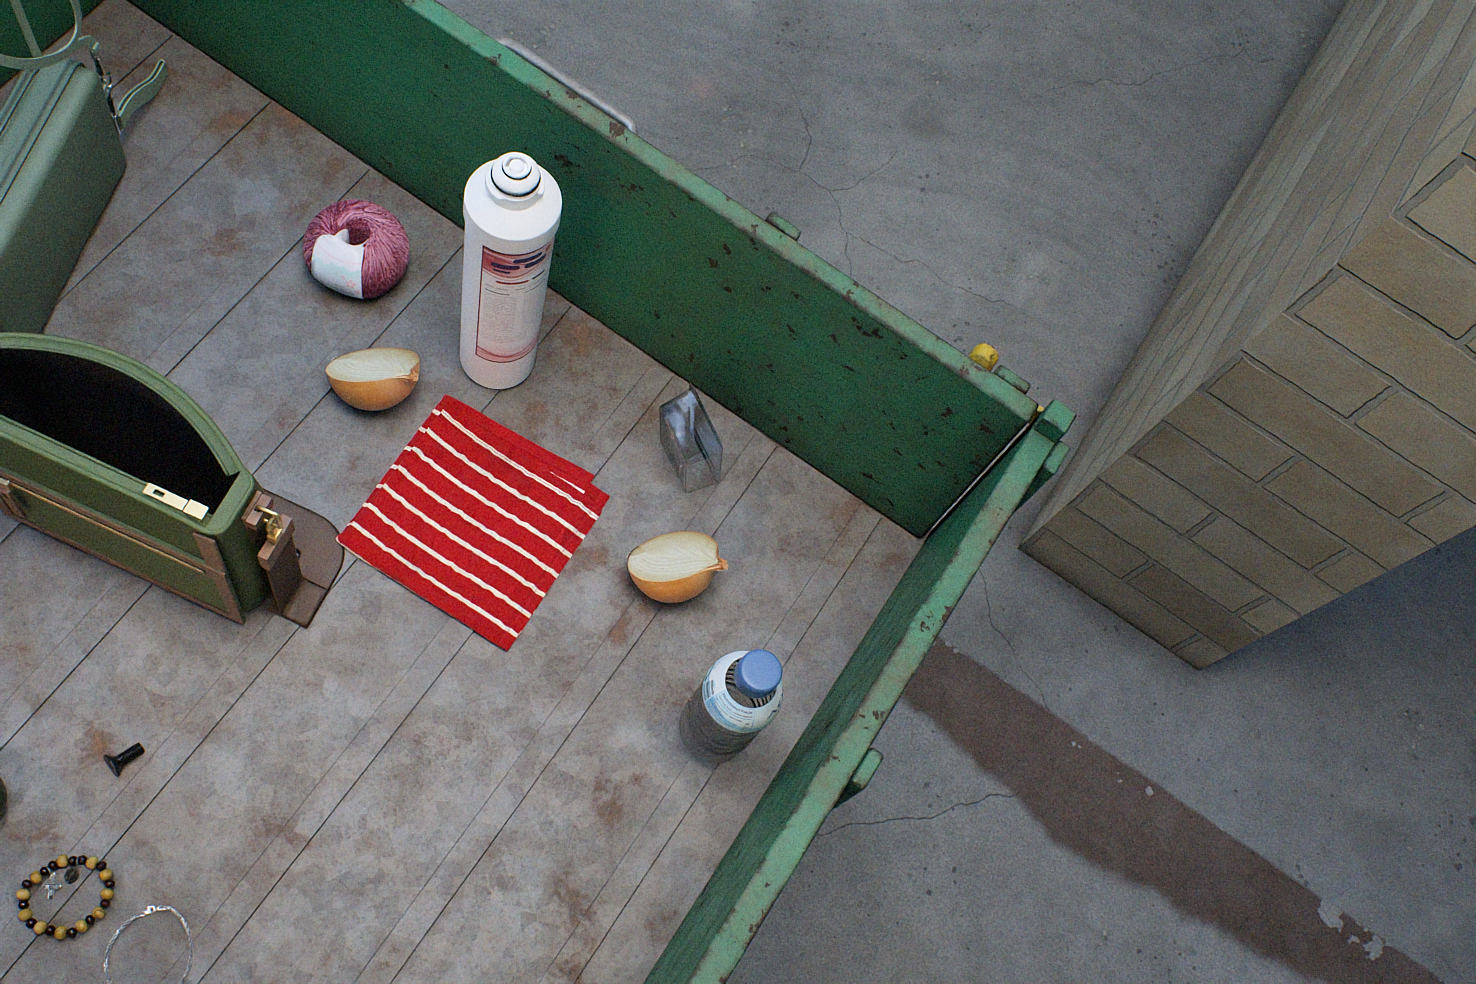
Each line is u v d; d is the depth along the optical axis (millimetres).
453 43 1149
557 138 1170
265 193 1361
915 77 2280
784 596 1306
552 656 1245
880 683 1004
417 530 1260
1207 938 1843
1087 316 2170
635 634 1263
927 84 2280
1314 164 1750
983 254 2177
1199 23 2438
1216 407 1543
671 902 1187
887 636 1112
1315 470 1531
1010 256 2185
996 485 1081
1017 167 2251
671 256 1211
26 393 1139
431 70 1198
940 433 1189
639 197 1170
